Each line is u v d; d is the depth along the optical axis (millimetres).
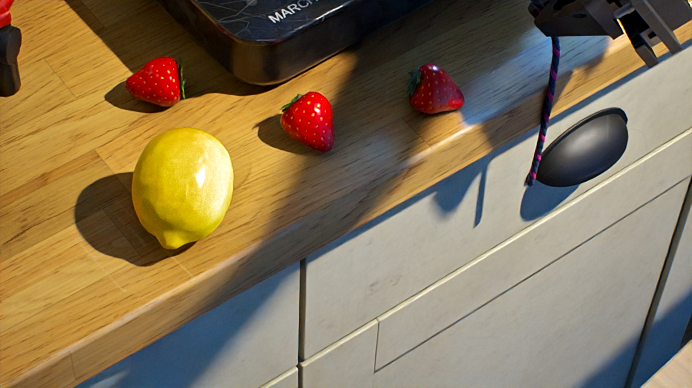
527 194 1167
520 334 1360
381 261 1091
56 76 1013
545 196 1189
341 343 1137
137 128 986
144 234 931
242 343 1044
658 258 1453
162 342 979
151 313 903
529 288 1306
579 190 1221
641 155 1253
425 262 1135
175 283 909
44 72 1015
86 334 883
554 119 1115
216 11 969
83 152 971
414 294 1158
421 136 991
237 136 985
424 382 1298
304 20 966
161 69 979
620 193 1276
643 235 1391
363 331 1146
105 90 1006
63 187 952
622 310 1483
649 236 1402
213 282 923
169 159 893
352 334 1142
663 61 1166
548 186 1181
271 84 1001
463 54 1040
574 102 1063
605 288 1417
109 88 1007
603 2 916
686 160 1320
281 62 985
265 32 958
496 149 1089
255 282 954
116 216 939
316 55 1004
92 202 945
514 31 1057
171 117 993
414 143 987
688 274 1513
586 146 1140
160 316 911
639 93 1175
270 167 969
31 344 876
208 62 1026
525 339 1375
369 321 1142
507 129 1028
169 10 1030
